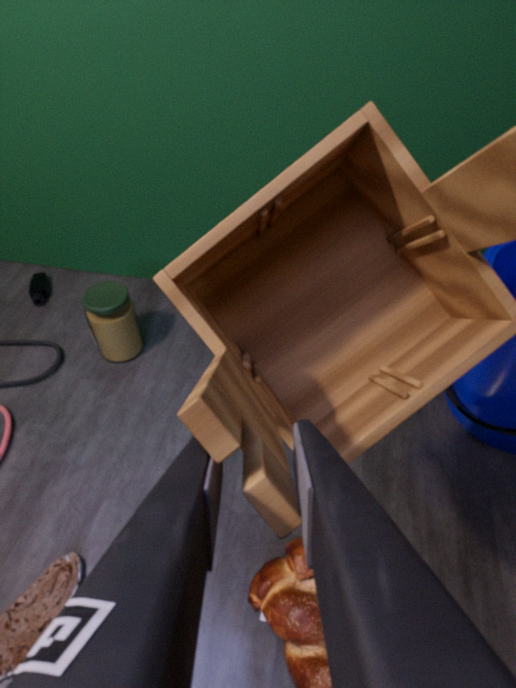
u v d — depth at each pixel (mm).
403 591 69
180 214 867
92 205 891
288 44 627
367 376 345
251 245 333
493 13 561
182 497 96
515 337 580
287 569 555
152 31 647
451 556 612
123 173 825
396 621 63
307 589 543
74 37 672
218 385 148
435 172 718
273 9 601
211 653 537
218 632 551
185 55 662
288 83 663
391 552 78
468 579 593
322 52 626
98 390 800
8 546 618
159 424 752
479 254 257
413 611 65
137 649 59
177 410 772
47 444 726
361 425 282
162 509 92
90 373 826
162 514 90
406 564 75
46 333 894
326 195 332
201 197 831
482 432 720
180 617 70
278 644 543
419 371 292
